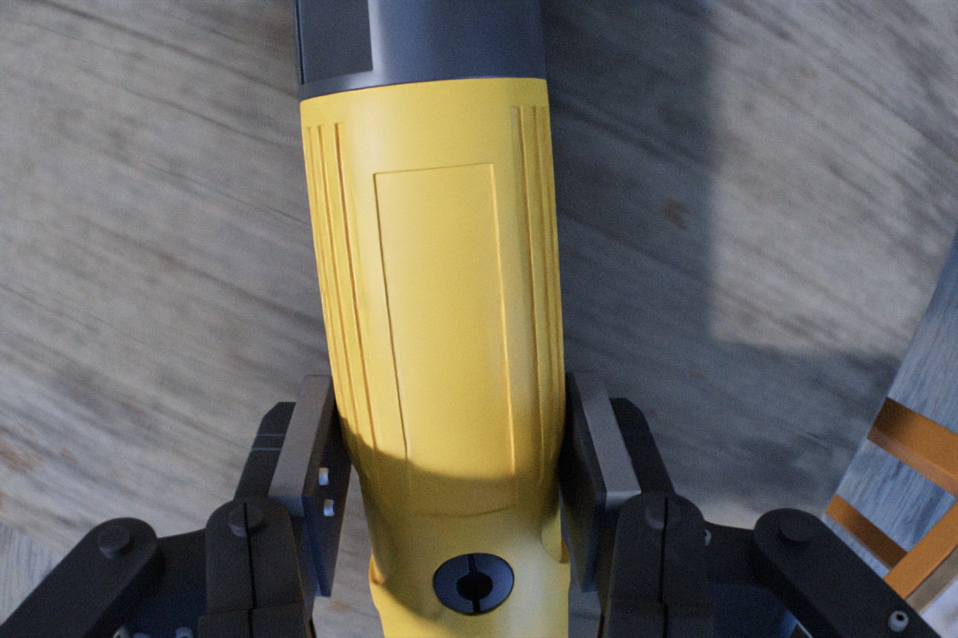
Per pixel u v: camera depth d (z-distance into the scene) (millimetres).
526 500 112
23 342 139
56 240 135
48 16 125
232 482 150
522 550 114
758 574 86
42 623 69
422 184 96
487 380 105
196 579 85
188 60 131
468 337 102
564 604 127
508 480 110
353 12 92
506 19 94
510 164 99
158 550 85
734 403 158
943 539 296
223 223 139
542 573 118
